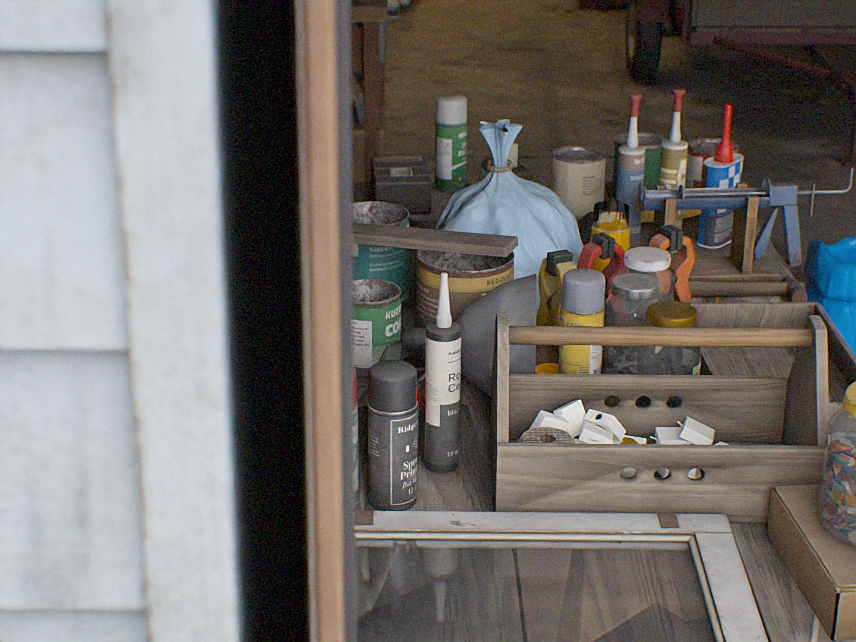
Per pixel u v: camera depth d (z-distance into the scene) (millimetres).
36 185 847
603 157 3334
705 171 3168
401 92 6992
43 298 866
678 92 3073
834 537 2055
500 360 2208
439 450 2344
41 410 900
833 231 5437
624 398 2397
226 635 935
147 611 932
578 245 2898
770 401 2398
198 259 846
